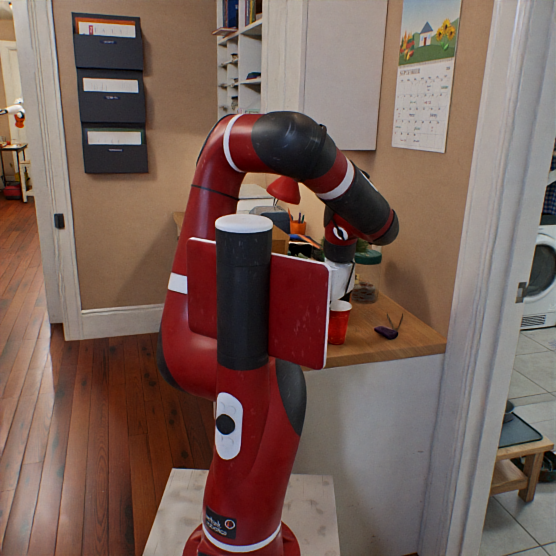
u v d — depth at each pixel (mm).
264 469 814
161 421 2386
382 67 1770
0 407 2456
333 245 1299
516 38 1168
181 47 2858
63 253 2986
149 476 2036
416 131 1590
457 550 1611
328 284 720
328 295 726
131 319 3225
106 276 3115
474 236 1346
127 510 1864
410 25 1583
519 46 1162
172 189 3076
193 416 2432
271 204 2781
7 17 7426
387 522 1641
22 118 6972
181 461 2126
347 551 1626
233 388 777
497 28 1214
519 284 1357
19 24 2806
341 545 1610
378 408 1488
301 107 1725
